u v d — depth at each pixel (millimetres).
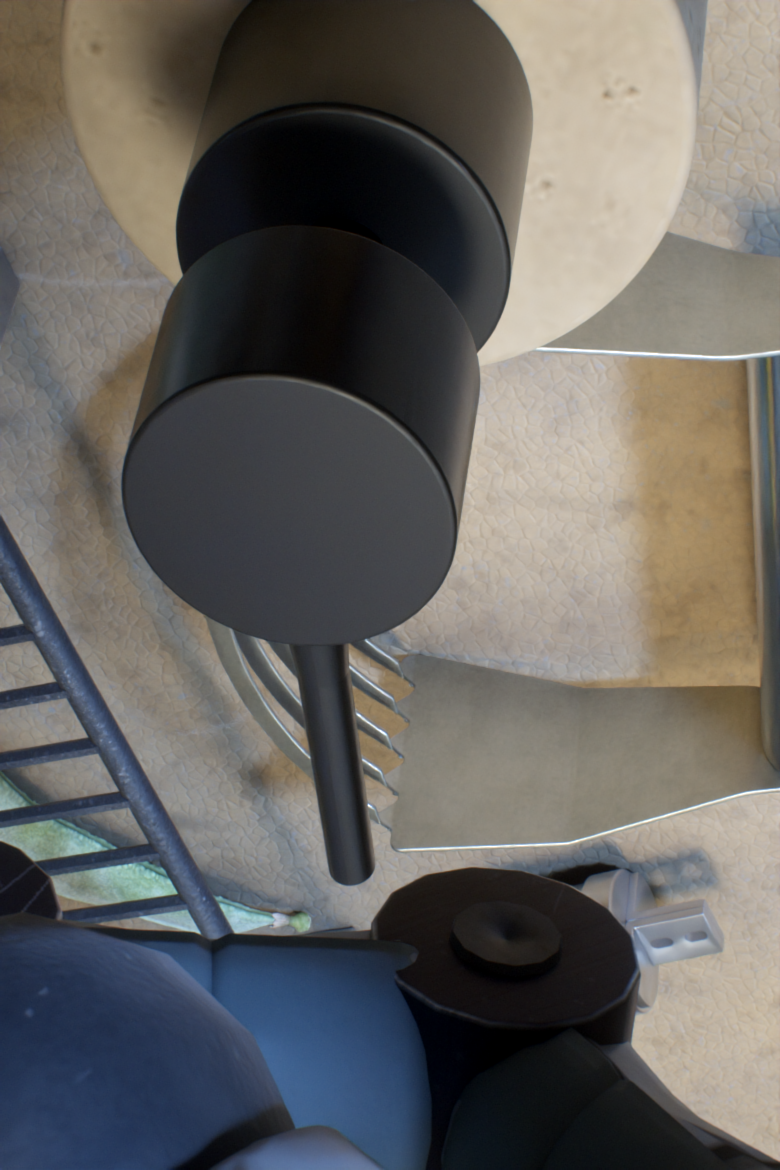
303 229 285
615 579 565
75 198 521
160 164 336
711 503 548
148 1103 95
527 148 319
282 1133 96
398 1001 141
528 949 144
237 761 619
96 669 606
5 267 531
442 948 144
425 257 307
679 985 647
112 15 323
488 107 307
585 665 583
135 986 99
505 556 565
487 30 314
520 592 571
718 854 615
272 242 285
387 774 565
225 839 637
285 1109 101
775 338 476
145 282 532
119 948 100
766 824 607
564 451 544
